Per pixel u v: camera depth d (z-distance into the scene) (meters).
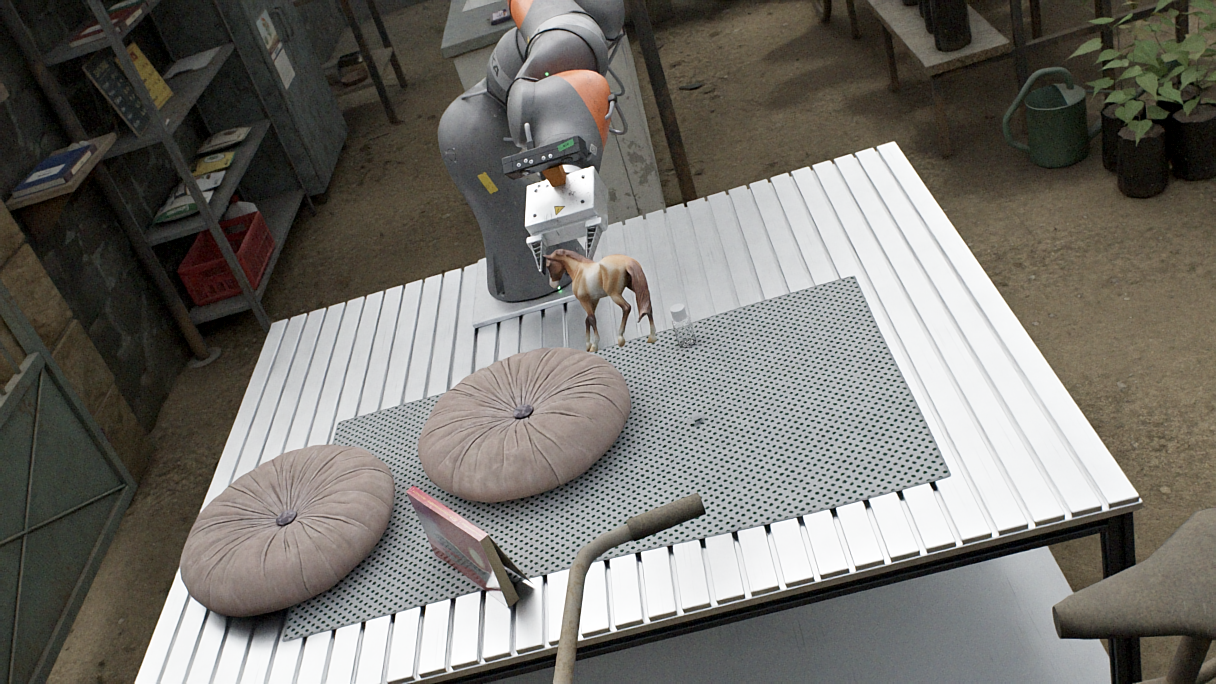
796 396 1.998
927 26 4.082
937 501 1.695
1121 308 3.117
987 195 3.806
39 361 3.385
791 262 2.372
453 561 1.875
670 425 2.036
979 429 1.811
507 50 2.201
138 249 4.244
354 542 1.923
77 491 3.426
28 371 3.320
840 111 4.684
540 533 1.900
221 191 4.550
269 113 5.200
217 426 4.067
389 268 4.728
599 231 1.672
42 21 4.180
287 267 5.058
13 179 3.722
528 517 1.943
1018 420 1.784
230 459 2.390
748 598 1.664
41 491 3.258
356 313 2.777
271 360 2.706
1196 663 1.213
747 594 1.671
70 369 3.635
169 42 5.086
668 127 4.074
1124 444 2.699
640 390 2.153
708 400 2.064
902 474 1.761
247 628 1.924
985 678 2.013
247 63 5.150
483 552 1.720
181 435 4.087
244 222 4.834
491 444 1.975
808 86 4.982
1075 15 4.770
